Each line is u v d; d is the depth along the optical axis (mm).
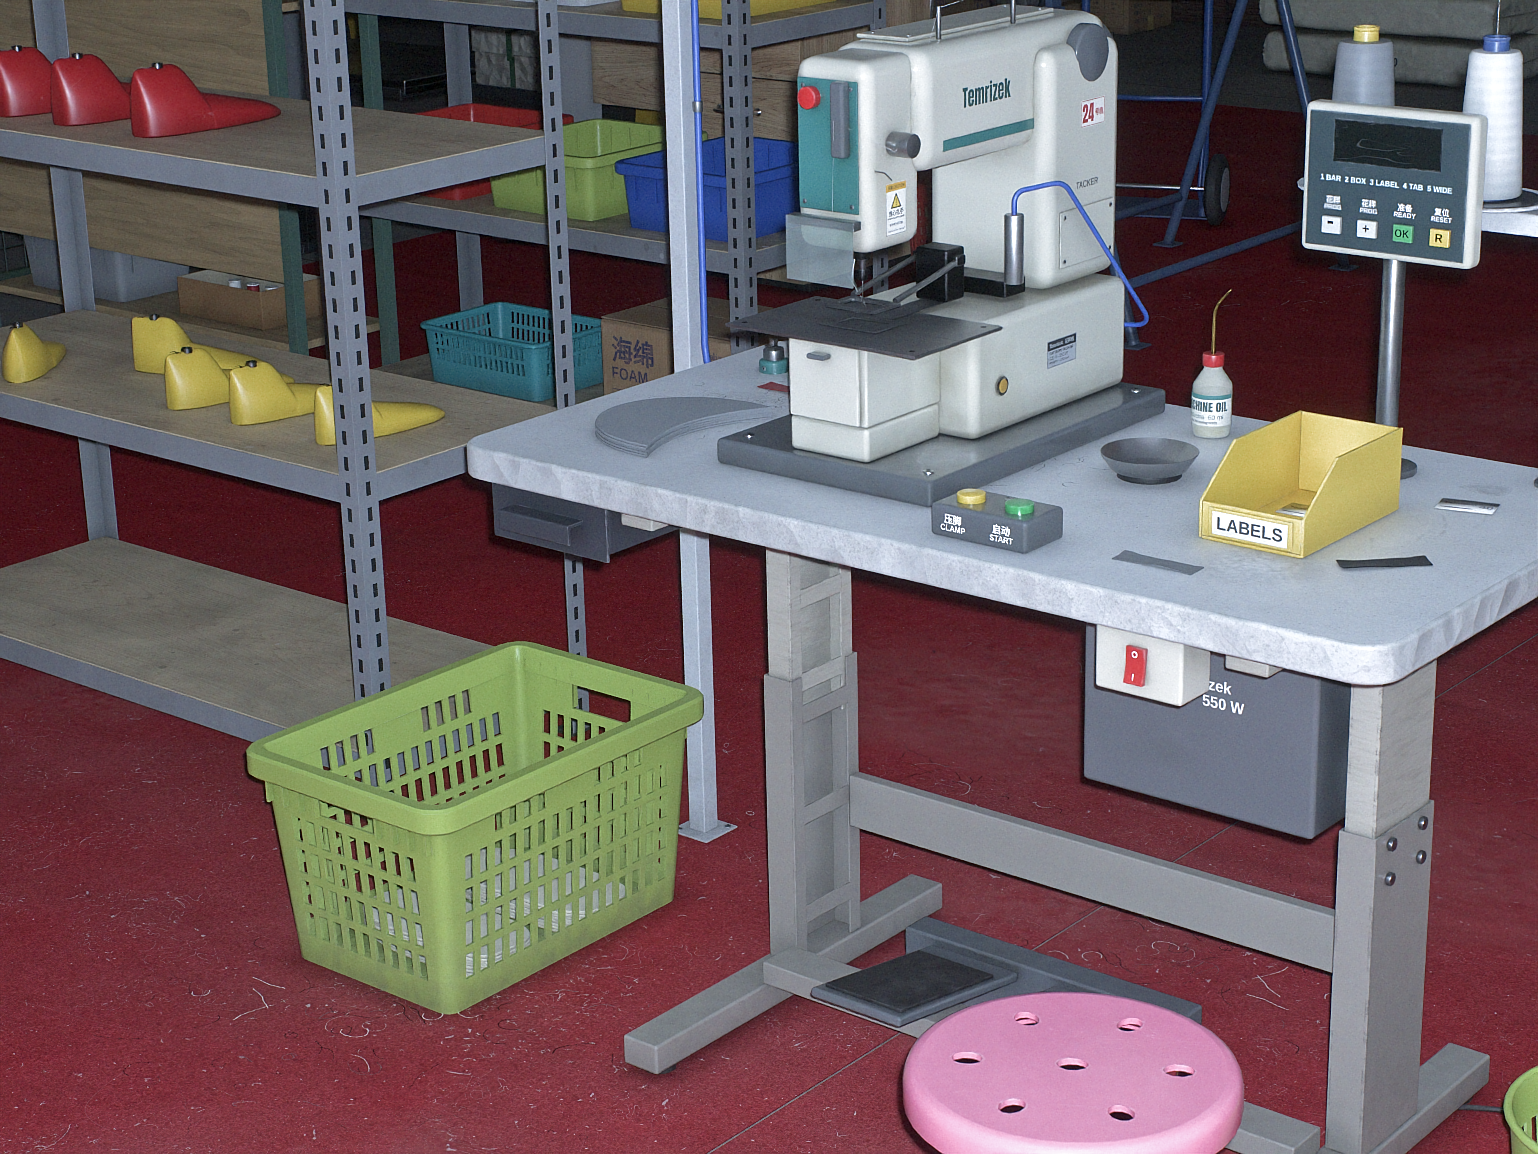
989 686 4631
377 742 3811
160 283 6788
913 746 4393
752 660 4772
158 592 4872
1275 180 8649
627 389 3514
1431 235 2962
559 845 3662
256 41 6082
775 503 3048
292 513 5625
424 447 4147
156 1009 3613
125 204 6517
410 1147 3271
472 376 6103
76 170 4958
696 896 3895
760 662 4762
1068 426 3201
